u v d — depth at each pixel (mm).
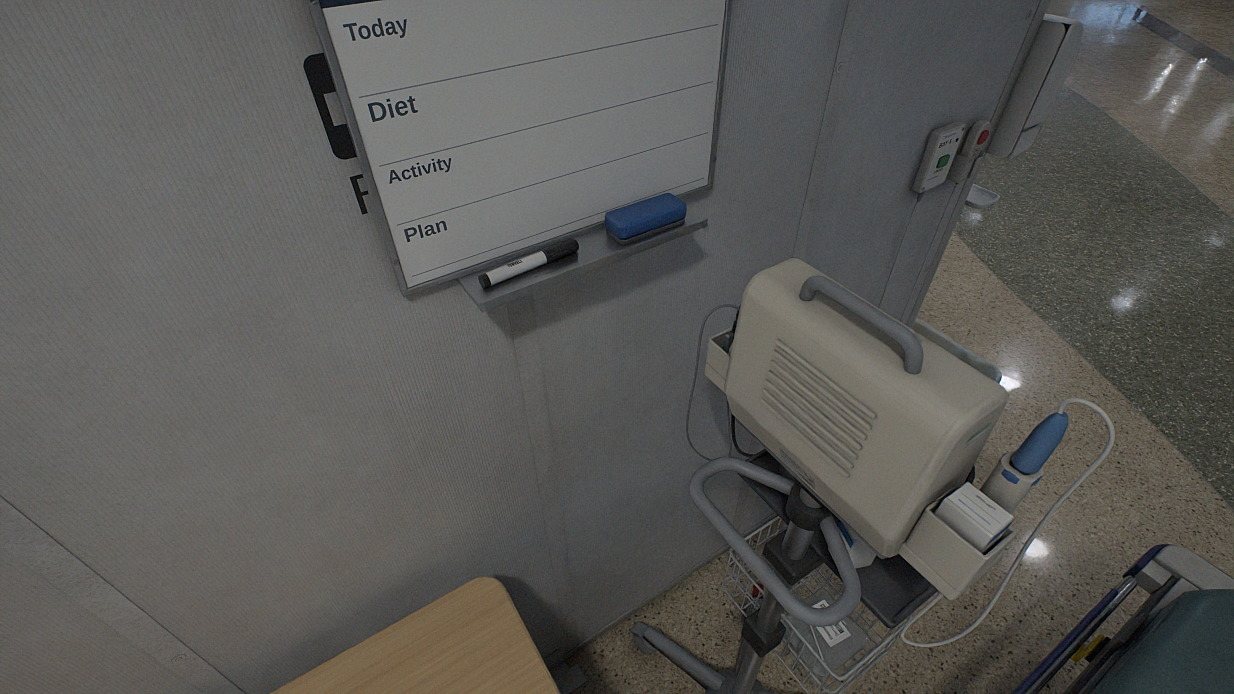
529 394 935
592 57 663
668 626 1694
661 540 1551
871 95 999
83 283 524
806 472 730
